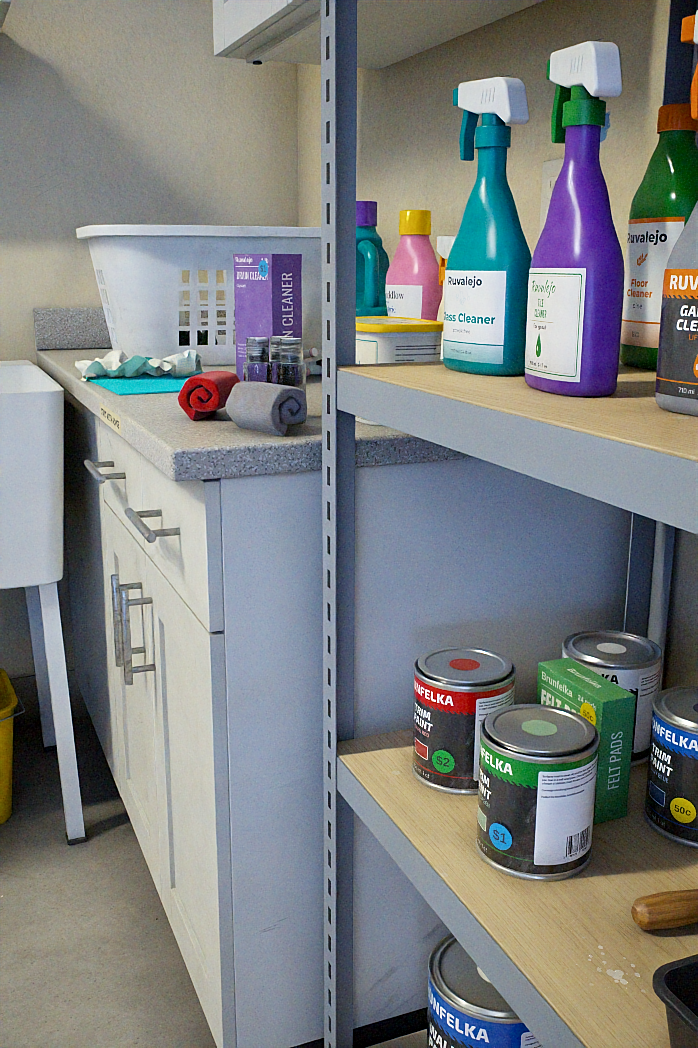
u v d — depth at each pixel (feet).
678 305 2.322
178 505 3.969
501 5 4.729
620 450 2.033
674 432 2.113
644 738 3.665
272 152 7.674
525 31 4.814
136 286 5.946
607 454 2.073
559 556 4.195
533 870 2.982
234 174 7.605
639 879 2.998
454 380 3.046
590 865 3.067
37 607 7.258
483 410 2.523
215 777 3.834
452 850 3.144
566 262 2.608
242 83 7.477
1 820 6.528
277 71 7.552
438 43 5.548
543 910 2.853
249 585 3.701
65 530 7.727
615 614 4.377
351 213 3.416
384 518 3.847
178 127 7.378
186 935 4.642
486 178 3.110
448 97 5.548
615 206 4.316
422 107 5.836
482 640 4.145
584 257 2.573
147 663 4.936
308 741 3.945
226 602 3.682
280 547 3.713
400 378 3.096
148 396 4.813
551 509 4.126
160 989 5.065
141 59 7.180
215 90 7.416
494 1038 3.567
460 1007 3.597
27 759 7.408
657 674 3.650
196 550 3.754
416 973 4.416
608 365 2.636
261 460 3.573
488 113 3.076
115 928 5.529
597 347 2.615
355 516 3.799
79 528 6.921
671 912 2.731
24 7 6.831
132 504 4.920
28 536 5.724
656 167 3.258
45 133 7.056
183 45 7.263
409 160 6.047
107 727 6.517
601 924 2.793
